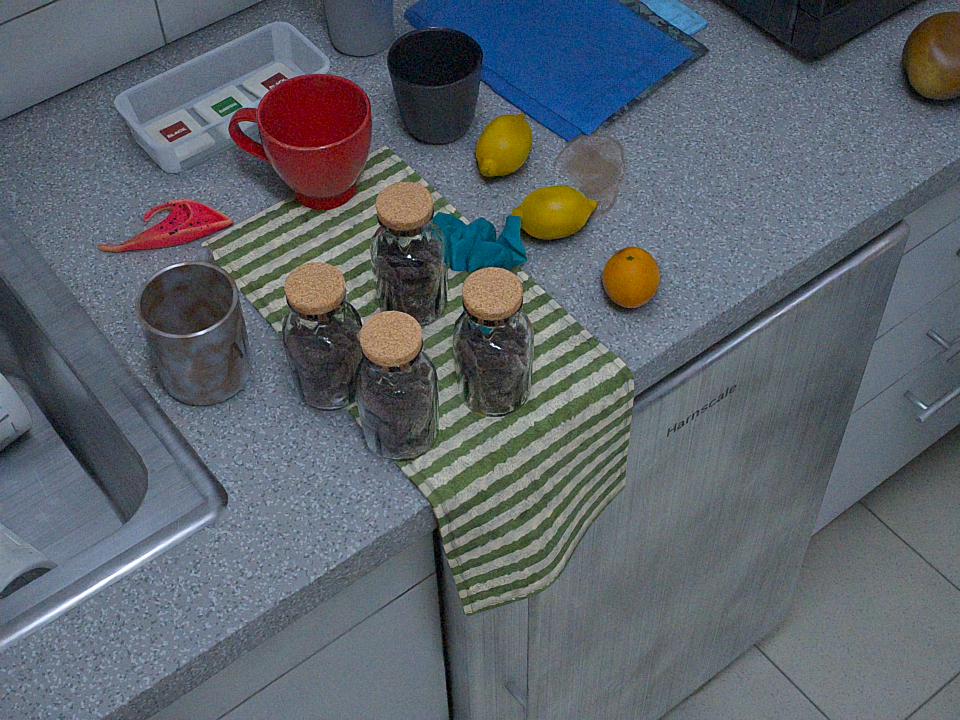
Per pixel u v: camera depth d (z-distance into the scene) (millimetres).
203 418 1104
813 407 1457
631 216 1238
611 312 1167
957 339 1758
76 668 968
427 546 1182
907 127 1306
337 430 1094
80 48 1335
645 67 1346
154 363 1141
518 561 1120
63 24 1306
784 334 1280
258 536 1034
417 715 1408
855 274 1298
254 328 1163
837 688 1923
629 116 1323
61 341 1154
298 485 1062
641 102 1335
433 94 1231
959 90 1290
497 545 1104
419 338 988
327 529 1037
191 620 991
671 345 1144
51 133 1321
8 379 1348
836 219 1232
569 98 1318
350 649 1213
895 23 1405
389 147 1301
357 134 1170
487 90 1350
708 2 1432
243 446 1086
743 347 1239
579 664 1502
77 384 1143
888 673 1936
